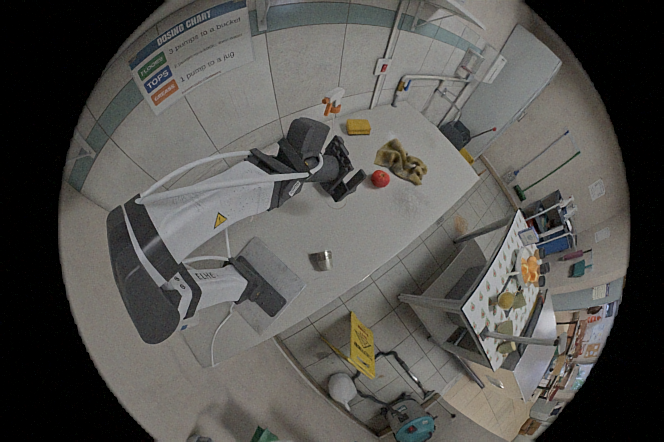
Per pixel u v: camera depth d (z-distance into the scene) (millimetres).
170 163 349
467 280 1089
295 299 470
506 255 690
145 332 64
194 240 135
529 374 399
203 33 116
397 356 1156
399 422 699
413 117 777
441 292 1158
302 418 541
